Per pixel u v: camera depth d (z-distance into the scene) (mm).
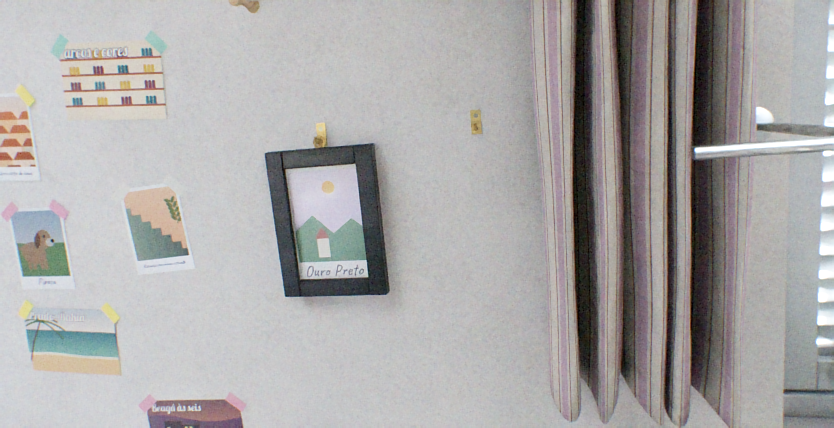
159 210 729
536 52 501
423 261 676
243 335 740
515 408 688
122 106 712
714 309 545
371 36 639
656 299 515
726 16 458
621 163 526
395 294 690
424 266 677
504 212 647
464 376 693
